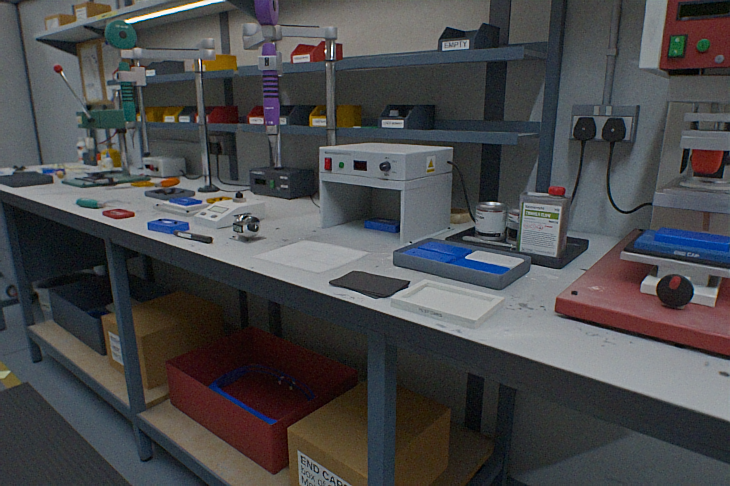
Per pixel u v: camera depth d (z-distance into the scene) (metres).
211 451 1.486
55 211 1.602
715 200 0.808
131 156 2.751
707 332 0.627
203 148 1.840
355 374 1.614
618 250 0.991
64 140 3.315
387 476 0.943
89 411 2.007
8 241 2.216
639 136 1.154
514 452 1.560
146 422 1.616
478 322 0.717
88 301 2.505
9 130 3.508
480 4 1.327
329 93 1.392
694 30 0.663
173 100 2.365
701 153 0.738
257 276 0.964
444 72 1.438
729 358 0.627
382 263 1.018
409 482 1.264
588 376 0.588
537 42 1.217
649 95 1.123
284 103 1.886
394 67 1.496
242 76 1.908
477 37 1.184
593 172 1.237
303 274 0.951
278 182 1.724
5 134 3.493
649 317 0.671
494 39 1.255
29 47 3.386
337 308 0.839
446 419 1.362
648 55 0.704
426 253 1.003
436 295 0.823
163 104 2.429
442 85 1.451
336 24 1.650
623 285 0.794
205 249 1.118
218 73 1.812
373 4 1.542
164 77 2.045
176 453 1.514
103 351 2.049
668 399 0.539
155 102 2.473
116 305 1.564
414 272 0.963
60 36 2.593
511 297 0.836
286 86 1.860
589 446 1.395
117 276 1.531
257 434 1.394
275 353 1.898
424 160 1.159
